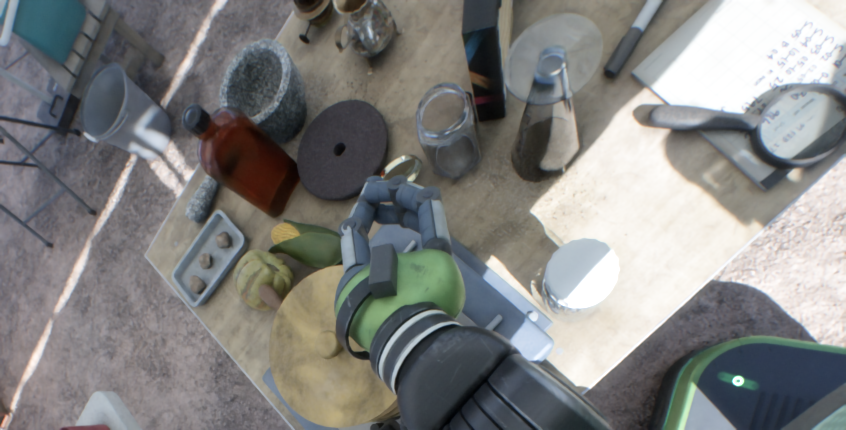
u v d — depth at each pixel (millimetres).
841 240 913
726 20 407
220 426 1776
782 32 388
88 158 2051
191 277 731
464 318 465
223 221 719
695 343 1060
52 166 2188
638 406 1129
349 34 546
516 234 524
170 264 782
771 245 973
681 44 426
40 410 2369
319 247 582
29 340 2376
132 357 1987
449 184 554
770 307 984
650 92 447
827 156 377
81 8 1515
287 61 545
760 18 395
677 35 427
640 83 451
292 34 639
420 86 560
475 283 468
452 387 223
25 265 2352
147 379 1951
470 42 401
